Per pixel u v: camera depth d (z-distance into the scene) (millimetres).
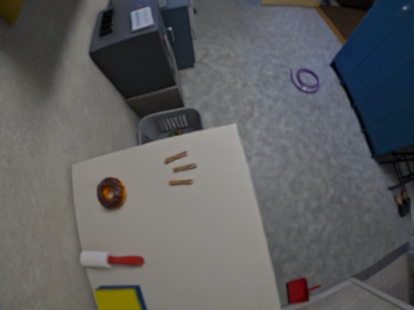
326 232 1338
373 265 1252
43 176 398
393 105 1073
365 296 917
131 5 778
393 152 1507
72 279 389
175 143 550
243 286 460
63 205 458
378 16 877
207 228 498
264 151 1483
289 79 1652
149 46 805
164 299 446
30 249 288
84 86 678
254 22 1845
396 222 1341
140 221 498
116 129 980
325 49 1782
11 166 288
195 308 442
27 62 340
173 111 1261
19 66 311
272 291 456
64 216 450
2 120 267
